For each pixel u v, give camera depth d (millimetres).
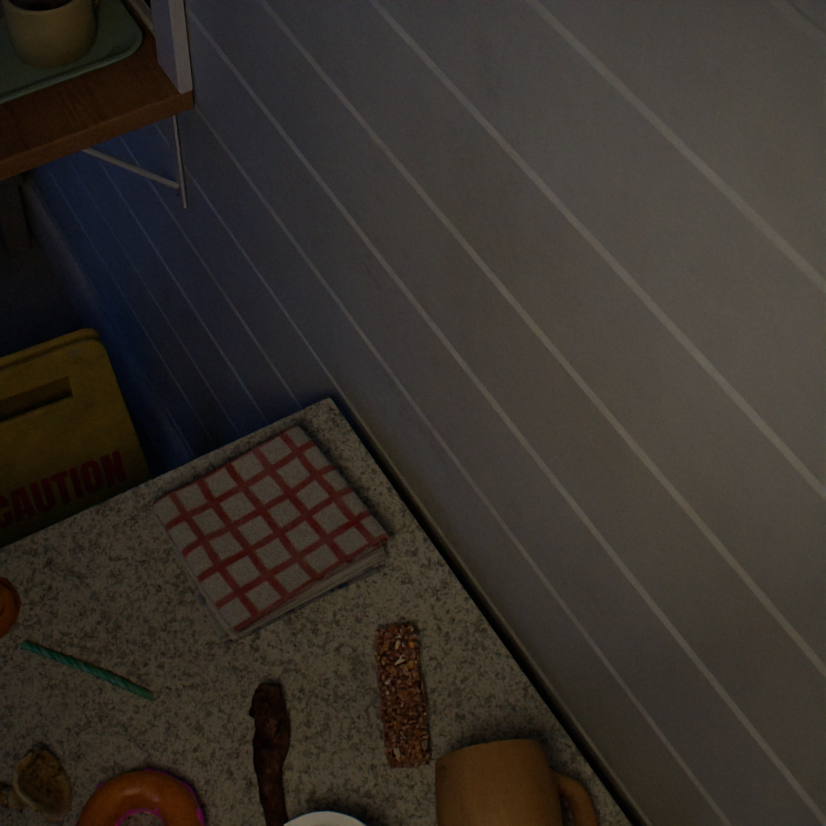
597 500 1184
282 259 1672
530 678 1445
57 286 2850
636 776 1300
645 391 1059
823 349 862
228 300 1926
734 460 985
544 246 1119
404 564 1467
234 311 1915
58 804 1274
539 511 1290
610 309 1064
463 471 1416
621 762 1319
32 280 2859
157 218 2099
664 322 1007
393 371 1486
